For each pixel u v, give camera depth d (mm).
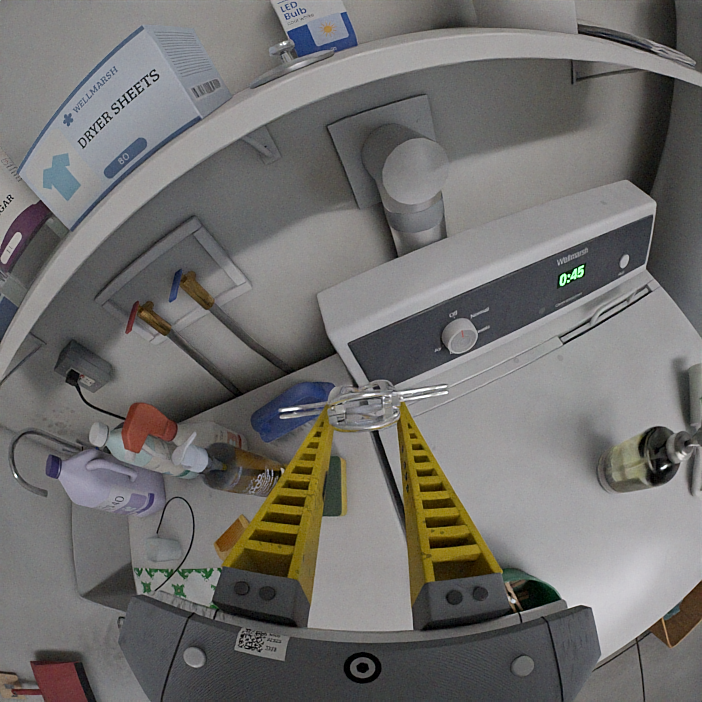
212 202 358
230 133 112
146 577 420
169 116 122
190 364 614
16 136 126
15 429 542
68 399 550
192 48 118
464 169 422
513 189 473
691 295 365
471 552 70
